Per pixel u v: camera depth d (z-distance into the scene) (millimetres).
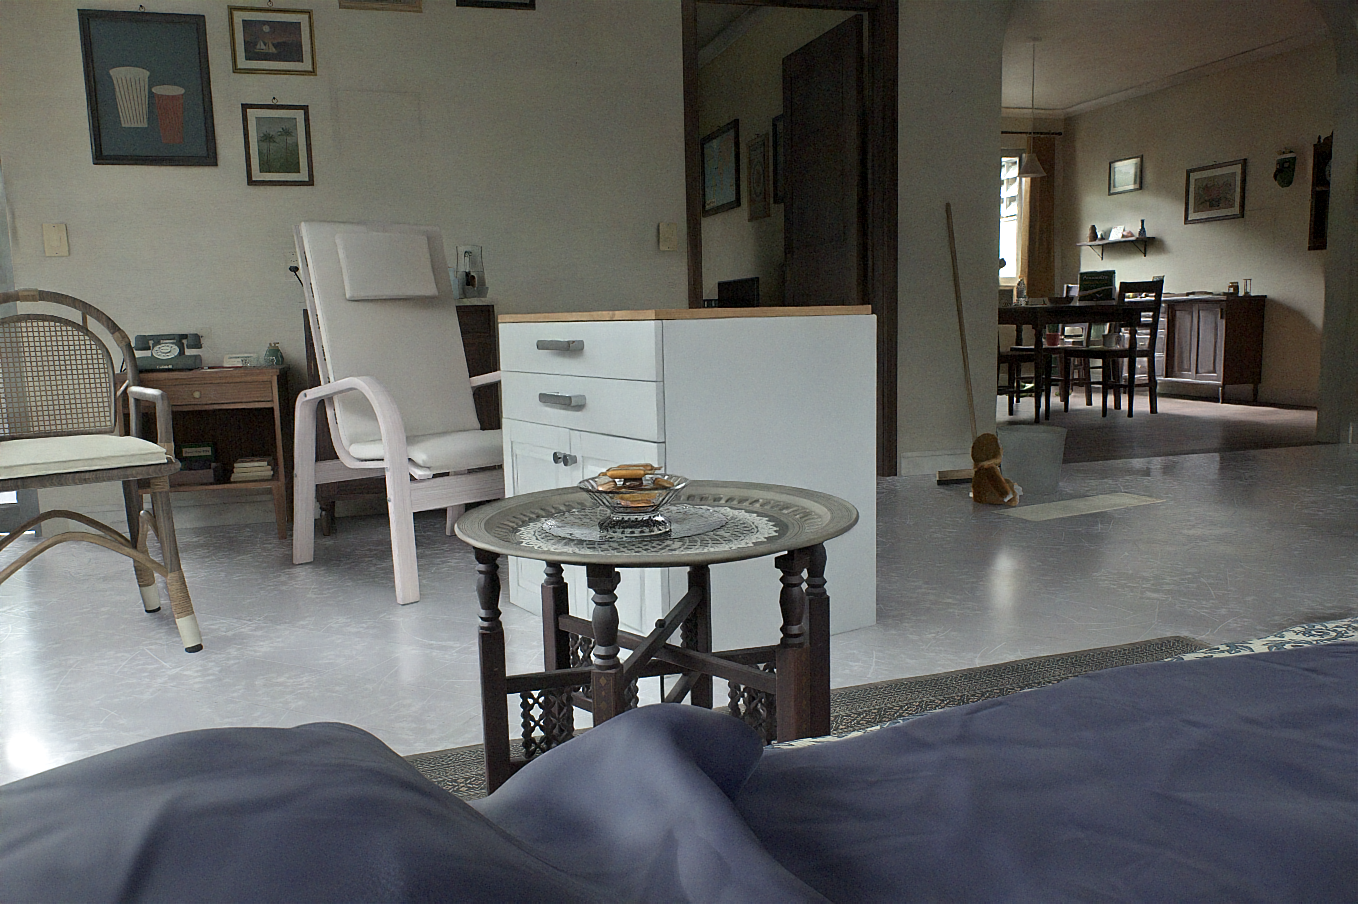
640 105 4297
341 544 3648
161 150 3838
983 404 4902
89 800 311
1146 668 659
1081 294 6891
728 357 2226
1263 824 441
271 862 287
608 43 4232
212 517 4038
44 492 3884
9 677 2339
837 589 2475
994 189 4778
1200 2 6409
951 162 4704
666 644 1469
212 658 2435
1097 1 6331
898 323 4732
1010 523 3710
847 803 473
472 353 3843
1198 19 6796
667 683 2193
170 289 3912
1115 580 2914
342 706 2110
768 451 2314
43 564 3457
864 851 431
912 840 439
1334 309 5482
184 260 3913
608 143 4282
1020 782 492
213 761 344
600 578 1208
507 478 2779
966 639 2432
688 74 4323
